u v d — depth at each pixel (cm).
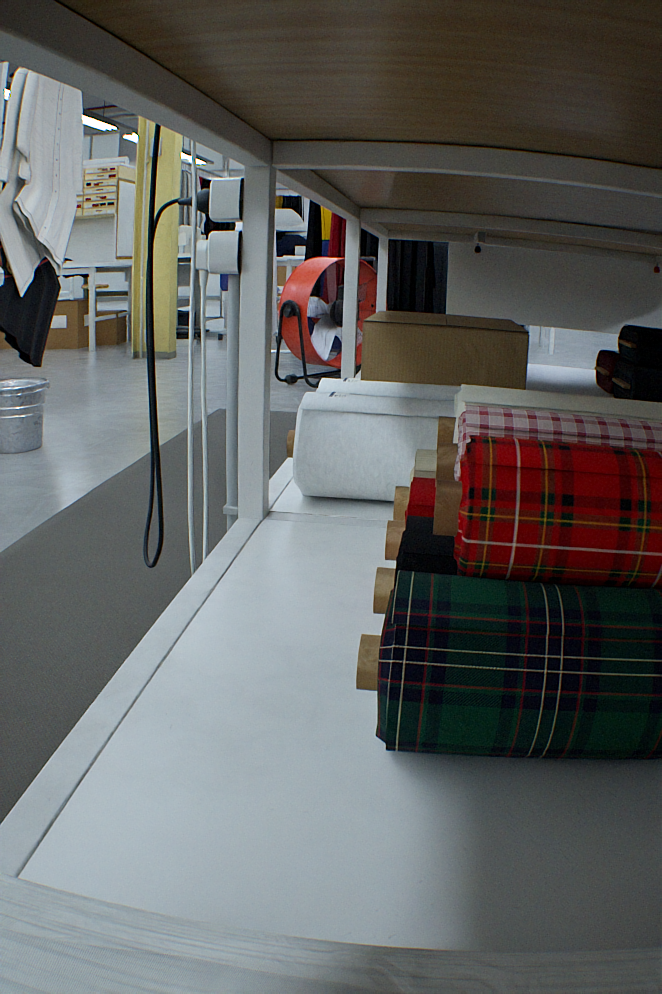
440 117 79.2
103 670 127.2
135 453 275.7
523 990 27.1
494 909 43.5
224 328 820.2
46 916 30.0
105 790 53.9
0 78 299.8
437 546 69.1
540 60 51.7
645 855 47.4
